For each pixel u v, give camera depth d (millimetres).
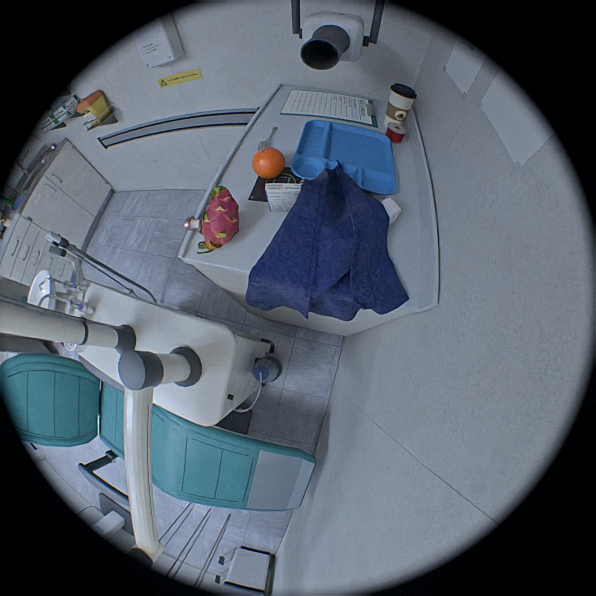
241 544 881
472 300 260
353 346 1011
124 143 997
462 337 268
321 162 478
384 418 456
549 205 109
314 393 1196
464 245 297
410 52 358
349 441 634
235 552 790
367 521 283
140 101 681
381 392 532
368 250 403
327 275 409
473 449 159
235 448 718
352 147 518
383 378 550
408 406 369
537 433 85
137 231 1489
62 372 567
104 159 1135
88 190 1256
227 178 500
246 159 516
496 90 137
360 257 401
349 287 420
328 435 952
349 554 250
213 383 483
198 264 465
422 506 182
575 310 80
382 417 469
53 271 1095
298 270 417
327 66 236
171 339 509
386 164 502
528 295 146
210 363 495
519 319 157
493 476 108
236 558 724
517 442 103
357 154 510
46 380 484
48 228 948
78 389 635
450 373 274
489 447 137
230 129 943
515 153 145
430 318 386
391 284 415
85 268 1439
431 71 335
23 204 648
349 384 889
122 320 523
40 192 764
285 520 960
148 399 308
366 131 523
